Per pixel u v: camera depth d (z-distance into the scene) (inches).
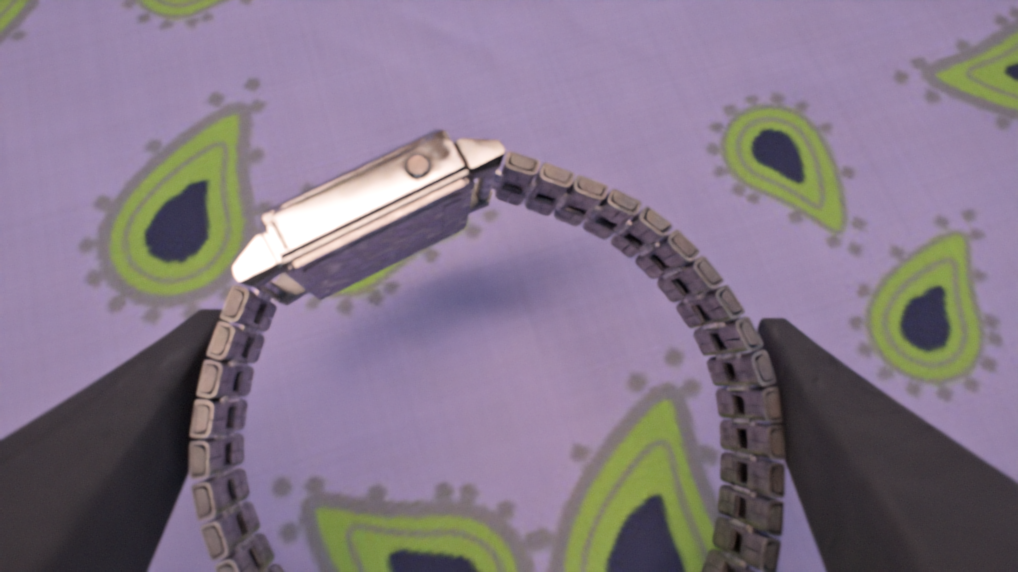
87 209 6.79
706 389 6.18
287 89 7.21
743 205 6.75
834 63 7.26
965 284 6.48
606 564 5.73
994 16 7.43
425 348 6.32
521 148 6.97
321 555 5.77
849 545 3.42
